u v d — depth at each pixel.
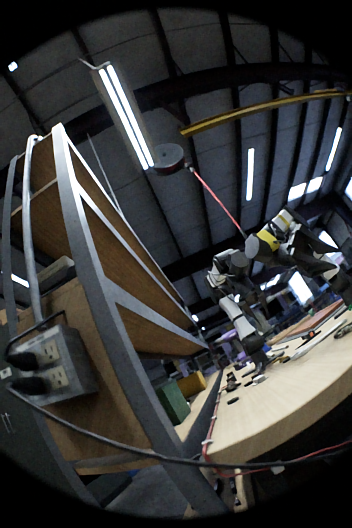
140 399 0.284
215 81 3.132
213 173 6.656
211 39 2.860
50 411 0.293
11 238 0.520
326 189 9.858
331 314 0.895
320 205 10.033
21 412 1.330
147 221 7.638
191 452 0.281
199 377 1.023
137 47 2.751
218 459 0.227
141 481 1.600
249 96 4.448
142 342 0.932
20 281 7.116
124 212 6.826
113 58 2.824
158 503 1.015
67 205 0.454
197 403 0.654
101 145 4.585
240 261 0.710
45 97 2.977
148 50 2.884
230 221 9.445
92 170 5.095
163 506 0.948
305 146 6.618
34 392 0.242
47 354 0.282
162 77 3.565
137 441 0.256
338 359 0.298
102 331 0.334
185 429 0.363
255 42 2.953
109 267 0.939
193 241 9.765
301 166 7.639
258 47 3.087
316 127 5.847
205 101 4.380
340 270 0.719
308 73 3.197
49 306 0.367
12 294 0.402
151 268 1.810
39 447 1.181
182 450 0.254
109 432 0.267
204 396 0.752
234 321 0.941
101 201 1.048
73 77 2.880
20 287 7.843
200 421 0.446
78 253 0.397
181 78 3.553
